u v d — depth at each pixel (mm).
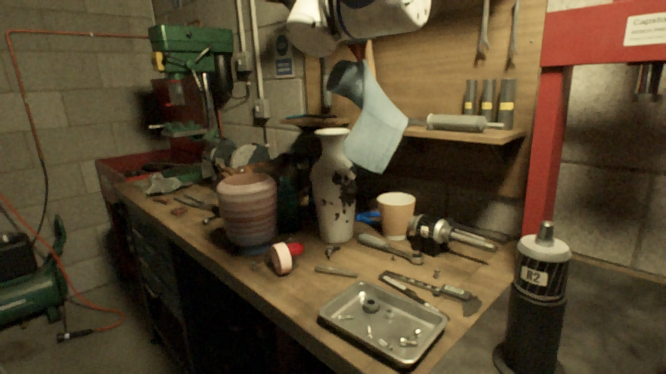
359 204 1246
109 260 2469
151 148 2535
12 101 1983
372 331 610
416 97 1037
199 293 1414
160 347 1850
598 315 613
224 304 1506
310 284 767
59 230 2136
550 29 594
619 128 728
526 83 817
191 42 1563
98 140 2300
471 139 789
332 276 794
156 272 1522
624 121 719
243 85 1764
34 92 2042
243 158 1316
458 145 974
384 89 1115
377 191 1262
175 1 2100
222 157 1386
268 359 1409
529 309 458
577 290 685
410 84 1042
